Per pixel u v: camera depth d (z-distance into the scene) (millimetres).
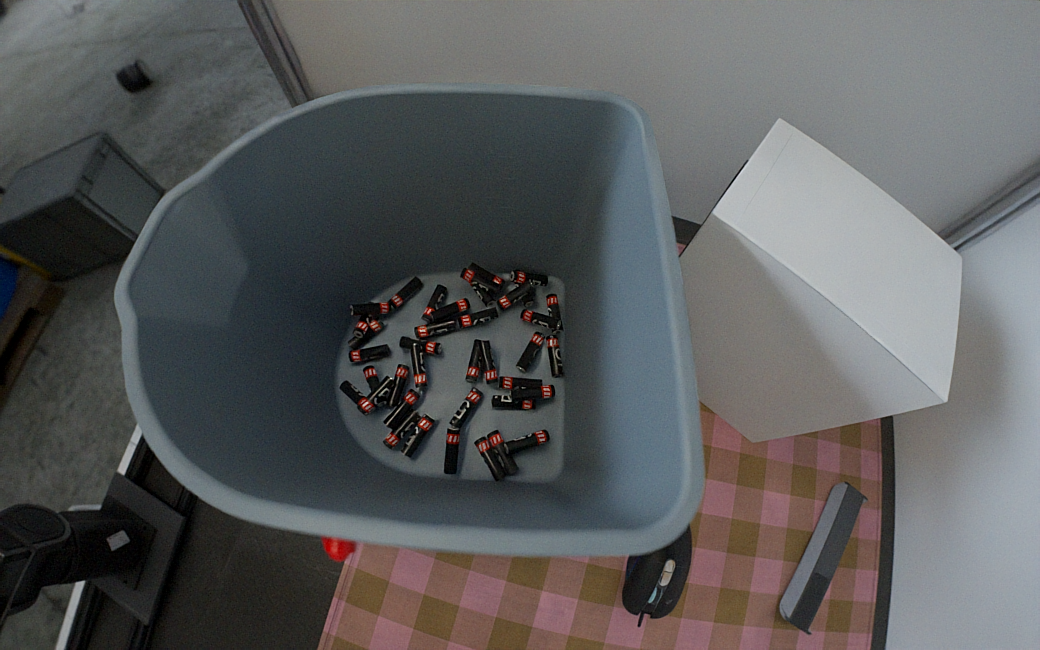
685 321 179
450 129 278
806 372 266
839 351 227
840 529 350
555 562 352
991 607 217
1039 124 220
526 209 365
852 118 315
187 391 182
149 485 341
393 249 410
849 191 250
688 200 506
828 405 271
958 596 254
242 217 247
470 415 406
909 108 278
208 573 312
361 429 391
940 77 240
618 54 346
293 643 296
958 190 324
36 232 939
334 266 368
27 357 1029
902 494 375
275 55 393
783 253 217
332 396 392
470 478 377
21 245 944
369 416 398
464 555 350
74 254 1113
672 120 400
